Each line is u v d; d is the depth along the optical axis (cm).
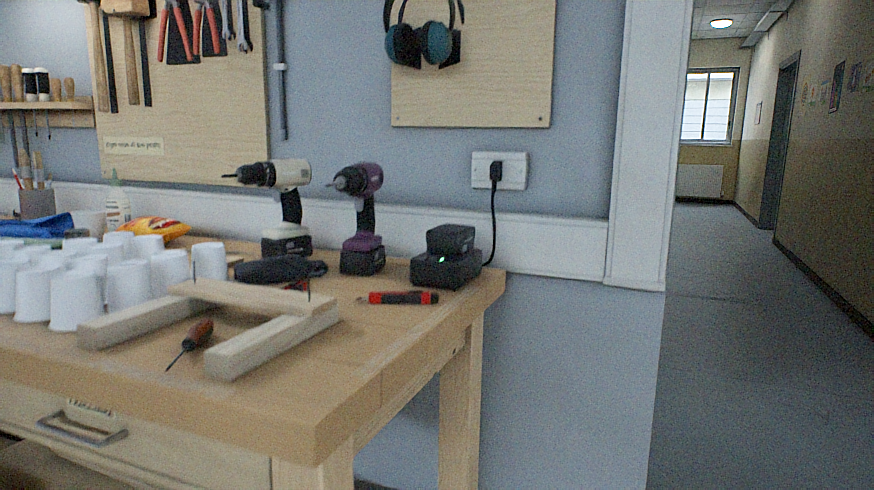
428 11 116.0
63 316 74.3
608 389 117.3
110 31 151.7
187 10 140.2
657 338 111.5
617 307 113.5
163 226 129.3
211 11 133.8
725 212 909.2
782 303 401.6
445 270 95.6
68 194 163.9
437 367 95.0
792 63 638.3
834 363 293.9
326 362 65.5
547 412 123.6
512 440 128.3
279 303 74.2
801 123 561.8
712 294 422.3
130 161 157.7
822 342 324.5
